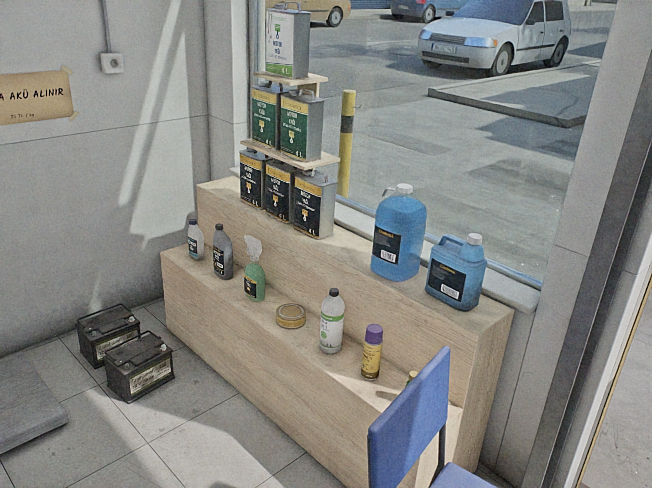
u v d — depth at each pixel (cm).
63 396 242.6
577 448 188.0
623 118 149.4
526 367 193.6
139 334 253.8
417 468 175.6
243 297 238.3
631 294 161.3
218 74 278.4
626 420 248.0
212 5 266.3
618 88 148.2
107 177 268.6
